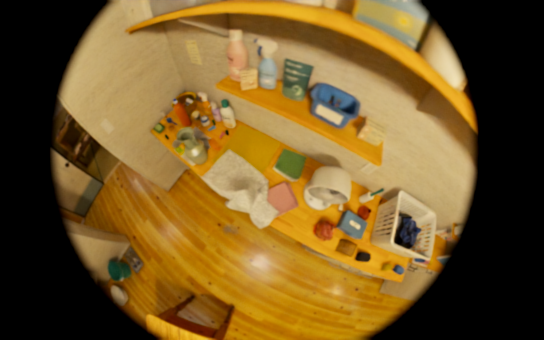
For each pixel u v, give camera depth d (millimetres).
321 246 690
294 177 871
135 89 811
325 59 471
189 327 480
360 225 687
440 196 464
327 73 511
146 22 368
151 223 1403
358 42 353
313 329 809
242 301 1038
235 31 452
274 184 885
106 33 386
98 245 732
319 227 700
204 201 1614
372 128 427
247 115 1040
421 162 472
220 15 468
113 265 877
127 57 624
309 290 1103
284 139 1011
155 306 823
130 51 619
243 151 998
